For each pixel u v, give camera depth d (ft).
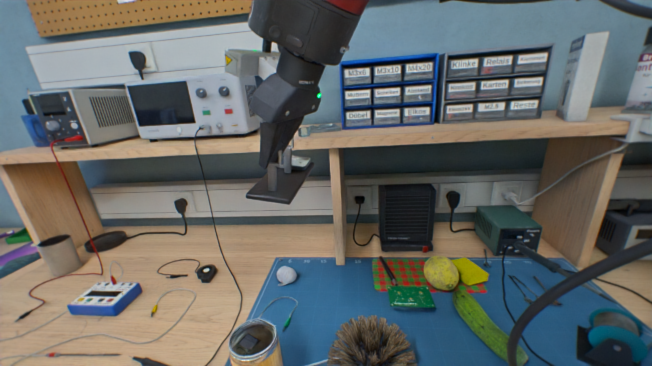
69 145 2.432
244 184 3.156
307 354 1.714
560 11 2.420
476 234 2.914
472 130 1.932
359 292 2.205
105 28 2.813
